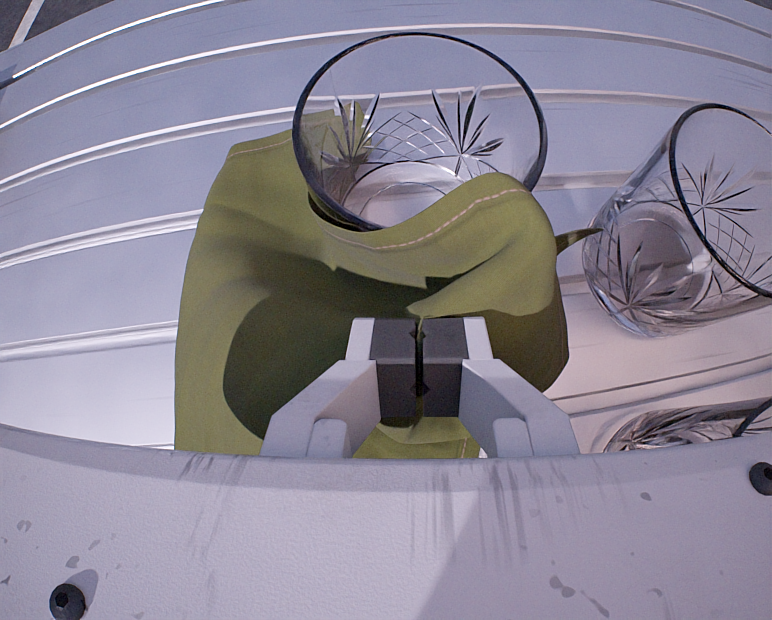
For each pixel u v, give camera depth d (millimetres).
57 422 191
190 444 165
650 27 269
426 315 102
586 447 199
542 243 112
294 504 52
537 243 112
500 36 256
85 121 234
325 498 53
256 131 233
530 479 55
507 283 108
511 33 267
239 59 246
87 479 53
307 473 57
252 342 140
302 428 72
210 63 245
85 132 232
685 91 255
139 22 258
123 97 238
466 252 129
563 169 233
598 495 52
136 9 261
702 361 211
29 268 210
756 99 261
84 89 242
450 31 262
